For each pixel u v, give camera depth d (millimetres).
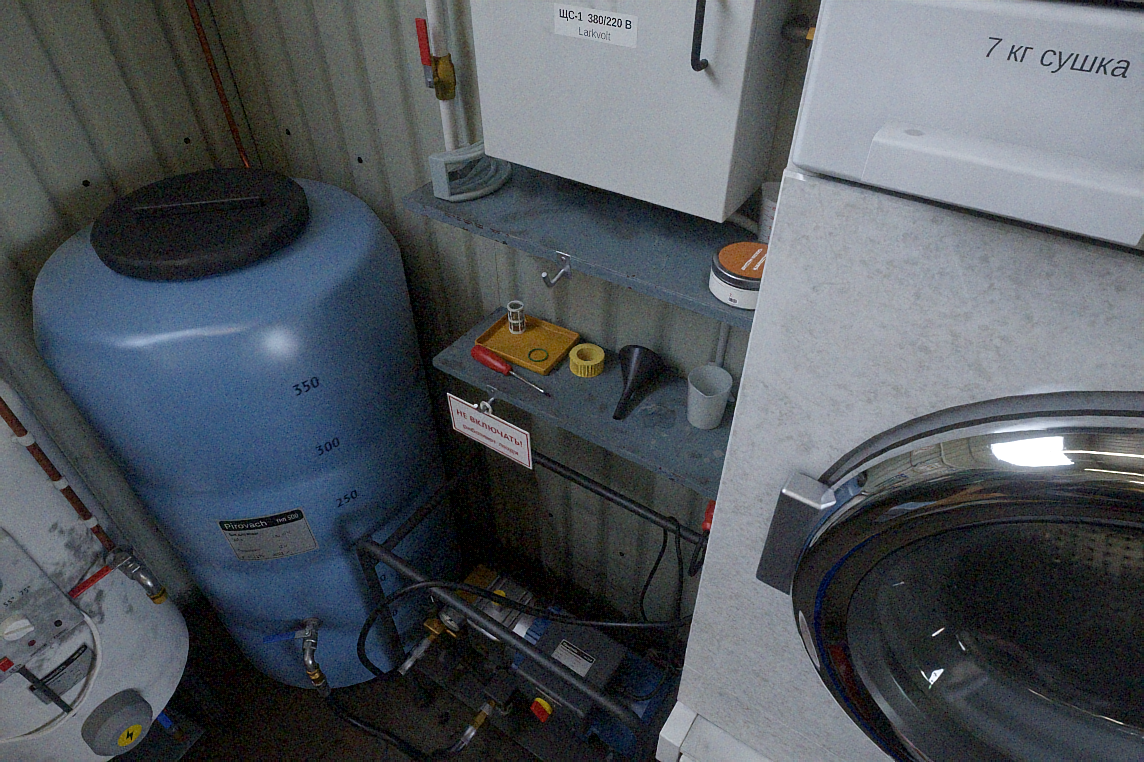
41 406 1502
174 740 1744
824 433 497
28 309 1401
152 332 1094
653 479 1548
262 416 1191
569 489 1772
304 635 1550
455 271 1510
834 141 375
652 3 786
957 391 421
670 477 1130
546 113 955
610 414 1222
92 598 1246
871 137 363
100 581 1265
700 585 699
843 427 485
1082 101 305
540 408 1235
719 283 873
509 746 1737
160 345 1090
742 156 866
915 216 377
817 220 410
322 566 1497
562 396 1258
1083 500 364
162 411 1139
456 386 1799
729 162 842
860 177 378
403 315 1399
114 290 1153
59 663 1213
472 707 1654
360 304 1244
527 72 935
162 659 1451
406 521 1507
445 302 1617
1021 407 412
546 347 1361
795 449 522
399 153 1396
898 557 487
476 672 1642
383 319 1304
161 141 1503
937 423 450
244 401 1158
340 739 1755
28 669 1170
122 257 1137
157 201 1290
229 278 1169
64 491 1159
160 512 1371
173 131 1507
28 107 1278
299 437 1255
